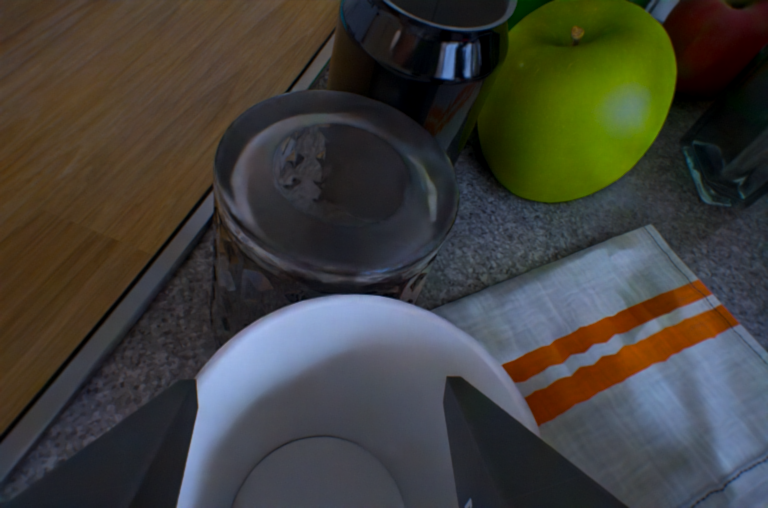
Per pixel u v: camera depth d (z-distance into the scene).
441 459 0.188
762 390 0.282
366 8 0.205
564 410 0.252
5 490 0.198
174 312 0.243
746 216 0.356
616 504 0.067
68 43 0.306
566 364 0.265
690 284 0.312
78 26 0.315
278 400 0.186
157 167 0.275
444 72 0.205
